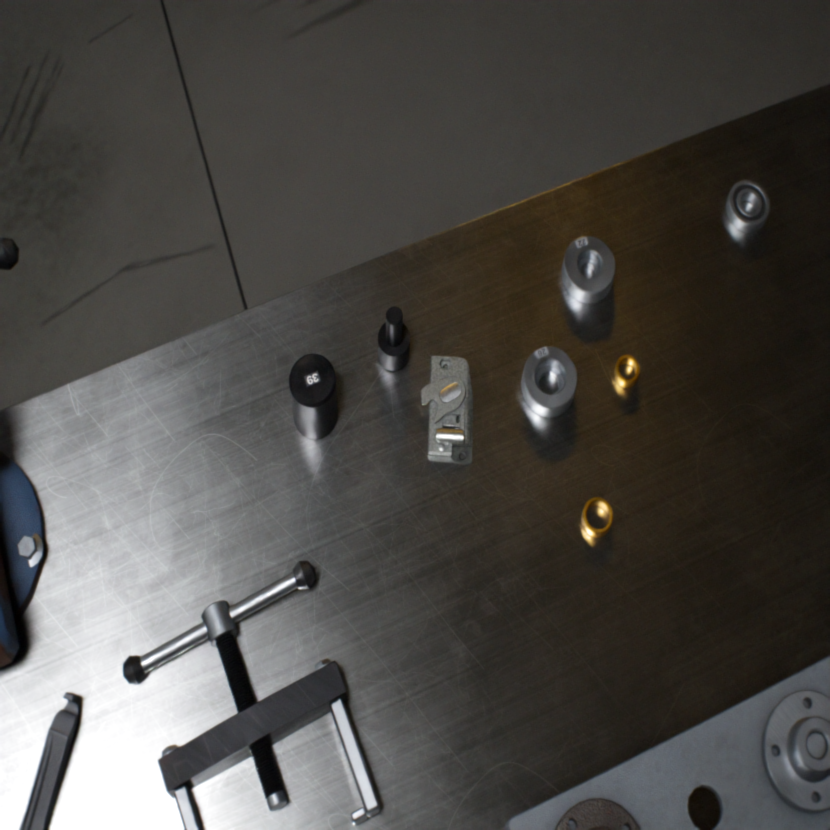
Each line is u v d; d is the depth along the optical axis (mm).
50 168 2189
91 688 956
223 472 1021
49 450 1024
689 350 1068
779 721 837
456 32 2308
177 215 2159
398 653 972
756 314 1082
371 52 2288
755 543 1008
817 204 1123
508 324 1073
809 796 820
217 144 2211
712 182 1128
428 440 1034
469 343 1066
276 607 982
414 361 1059
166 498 1012
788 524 1014
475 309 1077
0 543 974
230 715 952
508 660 971
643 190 1123
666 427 1042
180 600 983
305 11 2319
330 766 940
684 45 2311
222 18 2310
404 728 951
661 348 1068
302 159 2203
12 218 2152
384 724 952
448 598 988
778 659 974
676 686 966
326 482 1020
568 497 1019
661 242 1105
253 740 914
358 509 1012
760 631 982
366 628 978
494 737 950
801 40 2324
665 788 829
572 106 2255
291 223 2157
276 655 969
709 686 966
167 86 2254
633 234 1107
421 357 1060
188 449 1027
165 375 1050
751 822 821
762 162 1137
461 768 941
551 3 2337
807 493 1024
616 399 1050
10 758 936
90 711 950
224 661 945
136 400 1042
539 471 1026
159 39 2291
